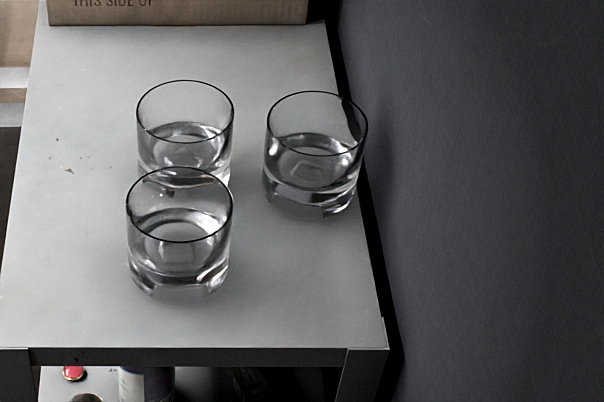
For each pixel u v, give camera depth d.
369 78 0.958
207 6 1.101
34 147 0.994
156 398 1.082
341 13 1.108
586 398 0.467
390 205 0.871
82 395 1.100
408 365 0.809
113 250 0.895
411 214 0.797
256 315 0.839
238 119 1.011
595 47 0.456
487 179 0.609
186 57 1.084
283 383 1.141
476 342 0.632
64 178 0.962
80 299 0.858
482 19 0.617
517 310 0.558
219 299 0.852
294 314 0.838
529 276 0.539
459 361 0.668
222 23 1.118
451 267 0.686
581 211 0.472
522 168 0.549
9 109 3.694
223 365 0.838
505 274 0.577
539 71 0.524
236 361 0.833
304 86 1.043
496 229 0.593
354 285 0.857
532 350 0.535
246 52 1.086
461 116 0.662
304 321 0.833
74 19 1.123
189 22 1.119
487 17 0.608
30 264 0.888
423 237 0.760
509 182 0.570
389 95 0.873
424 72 0.755
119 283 0.869
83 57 1.091
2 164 3.498
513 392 0.565
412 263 0.794
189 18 1.115
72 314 0.847
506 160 0.575
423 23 0.758
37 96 1.048
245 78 1.056
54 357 0.836
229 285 0.862
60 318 0.845
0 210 3.343
